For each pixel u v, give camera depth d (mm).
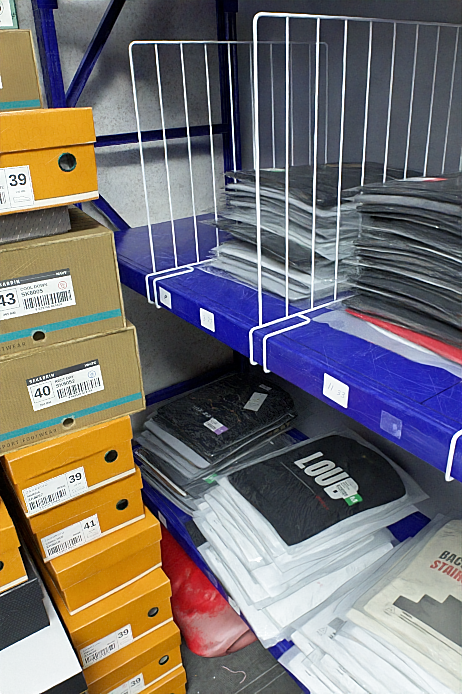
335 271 811
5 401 742
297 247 860
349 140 1228
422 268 674
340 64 1184
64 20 1198
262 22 1344
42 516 831
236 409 1470
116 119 1345
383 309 718
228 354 1823
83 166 666
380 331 728
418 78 1037
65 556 881
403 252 694
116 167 1388
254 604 1062
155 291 981
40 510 814
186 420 1431
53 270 710
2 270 680
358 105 1177
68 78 1247
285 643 1000
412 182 710
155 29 1321
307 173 943
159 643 974
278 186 868
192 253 1122
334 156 1280
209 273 996
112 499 894
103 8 1235
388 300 736
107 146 1355
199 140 1495
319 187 851
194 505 1320
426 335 685
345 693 872
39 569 1013
